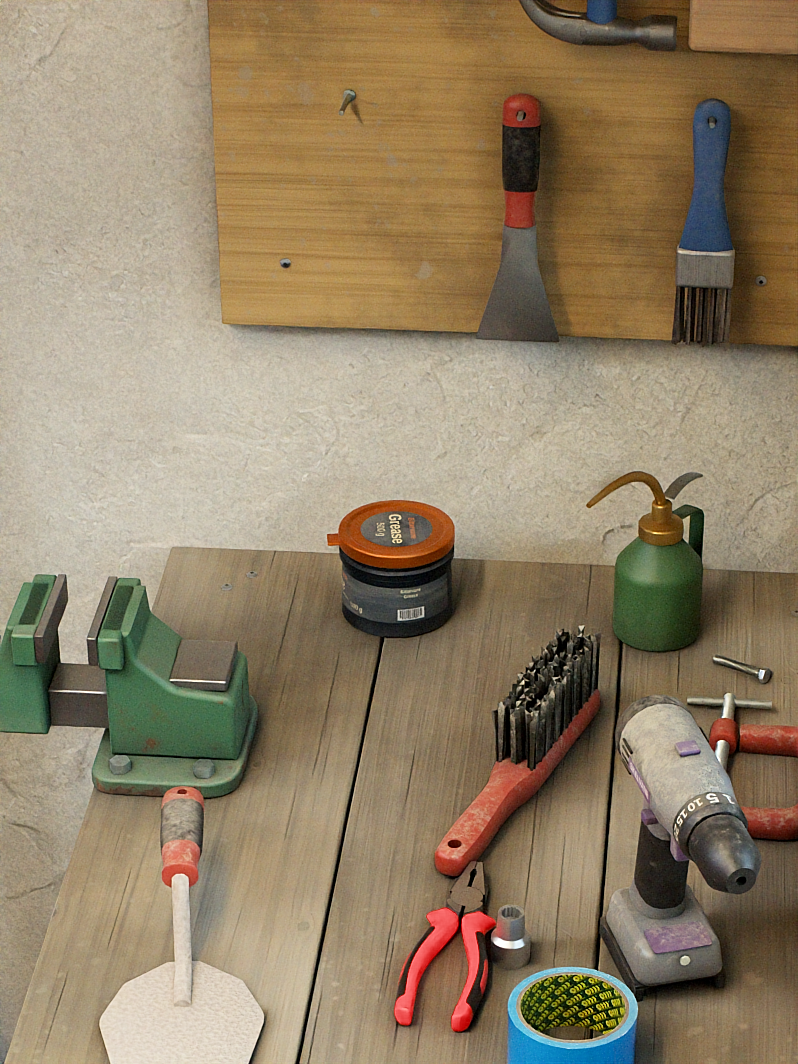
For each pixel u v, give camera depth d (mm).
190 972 2224
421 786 2430
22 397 2734
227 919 2291
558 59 2438
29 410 2742
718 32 2327
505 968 2233
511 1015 2113
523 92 2459
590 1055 2088
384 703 2531
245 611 2656
